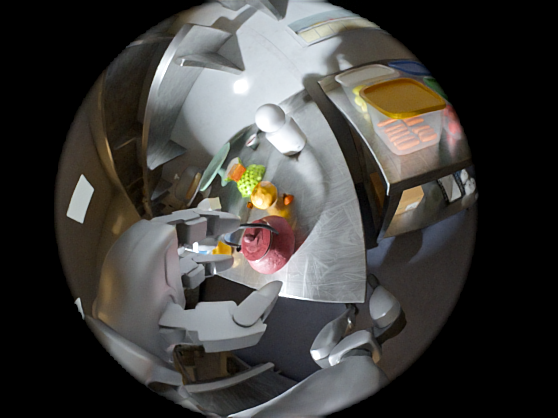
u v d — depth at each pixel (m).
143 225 0.055
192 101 0.431
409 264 0.438
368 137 0.185
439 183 0.261
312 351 0.217
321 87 0.333
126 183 0.726
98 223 0.893
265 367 0.612
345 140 0.574
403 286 0.407
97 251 0.819
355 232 0.162
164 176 1.039
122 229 1.472
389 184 0.140
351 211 0.178
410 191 0.375
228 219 0.133
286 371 0.547
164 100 0.241
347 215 0.181
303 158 0.303
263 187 0.280
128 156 0.567
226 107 0.488
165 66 0.105
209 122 0.564
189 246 0.155
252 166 0.401
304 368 0.494
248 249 0.218
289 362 0.612
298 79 0.339
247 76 0.345
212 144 0.712
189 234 0.091
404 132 0.111
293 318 0.879
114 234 1.287
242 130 0.619
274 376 0.466
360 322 0.508
